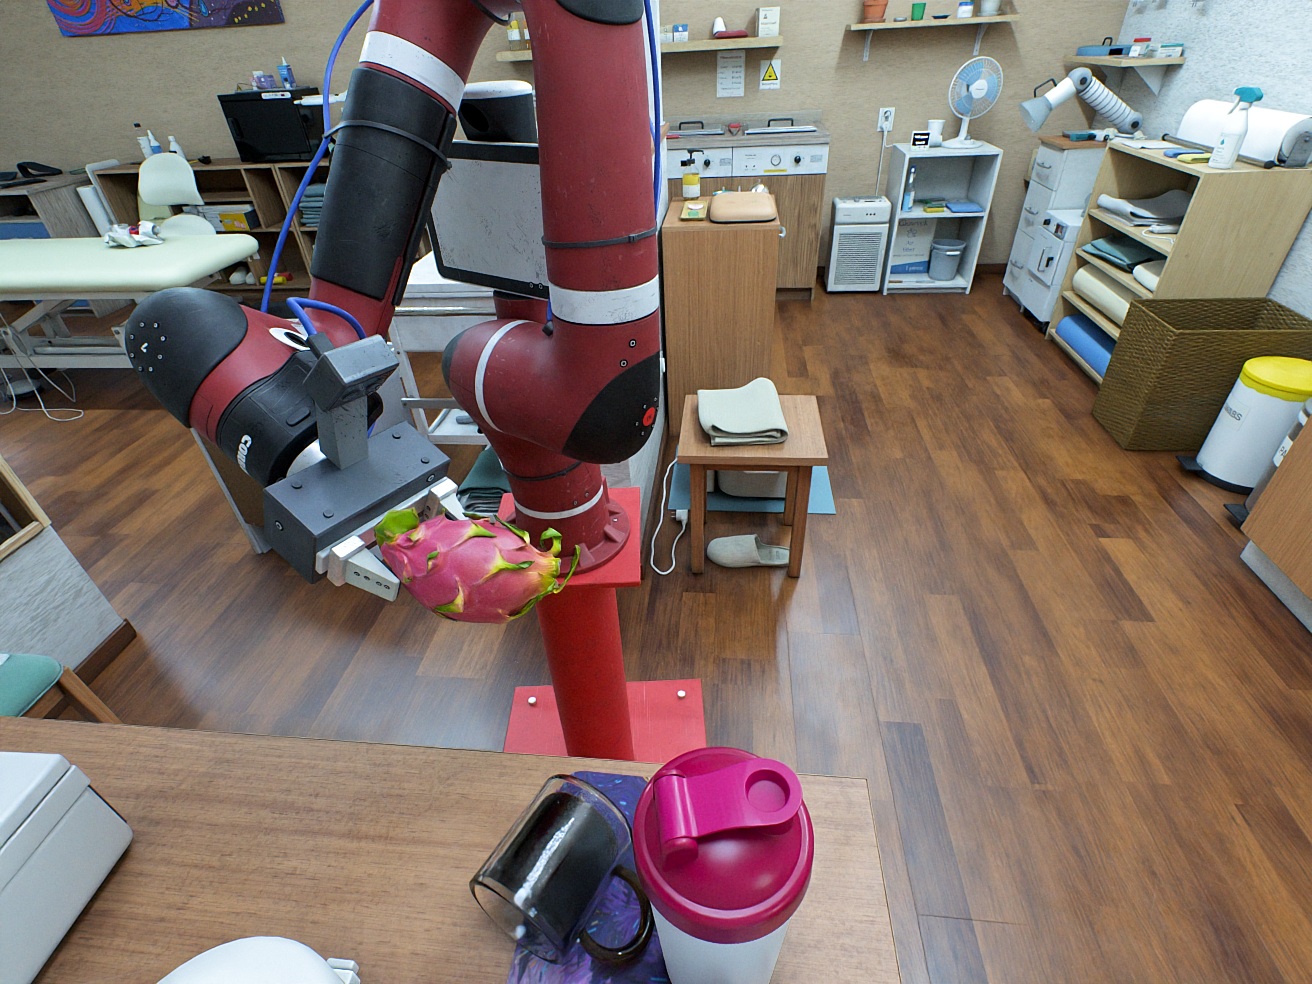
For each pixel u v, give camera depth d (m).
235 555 2.121
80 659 1.697
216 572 2.056
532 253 0.731
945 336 3.271
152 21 3.676
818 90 3.560
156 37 3.755
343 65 3.736
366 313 0.603
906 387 2.845
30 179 3.934
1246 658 1.600
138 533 2.246
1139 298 2.329
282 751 0.584
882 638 1.707
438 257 0.828
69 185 3.942
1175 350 2.128
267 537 0.452
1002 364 2.983
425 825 0.523
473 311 1.435
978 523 2.069
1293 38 2.256
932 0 3.284
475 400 0.731
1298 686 1.528
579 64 0.490
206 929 0.468
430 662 1.715
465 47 0.576
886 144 3.676
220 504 2.366
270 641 1.804
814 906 0.461
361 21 3.601
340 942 0.457
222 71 3.822
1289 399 1.932
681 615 1.809
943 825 1.307
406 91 0.554
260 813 0.538
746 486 2.179
